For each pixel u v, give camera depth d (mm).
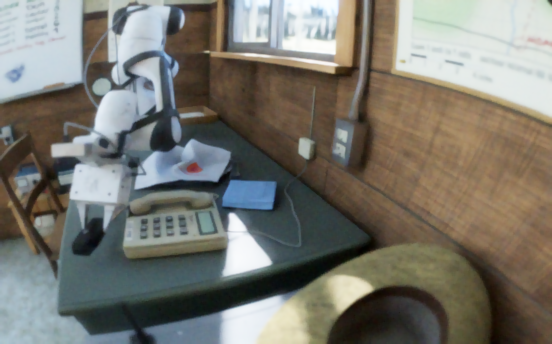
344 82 675
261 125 1153
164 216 636
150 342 307
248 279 547
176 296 495
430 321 367
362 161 679
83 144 456
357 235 662
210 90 1703
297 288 657
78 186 555
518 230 344
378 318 435
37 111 1312
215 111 1679
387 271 415
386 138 598
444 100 443
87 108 1453
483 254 412
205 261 571
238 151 1121
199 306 555
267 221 709
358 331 430
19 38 1040
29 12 989
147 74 649
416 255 427
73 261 526
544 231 298
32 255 1435
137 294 472
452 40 377
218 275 537
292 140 963
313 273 651
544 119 272
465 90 390
